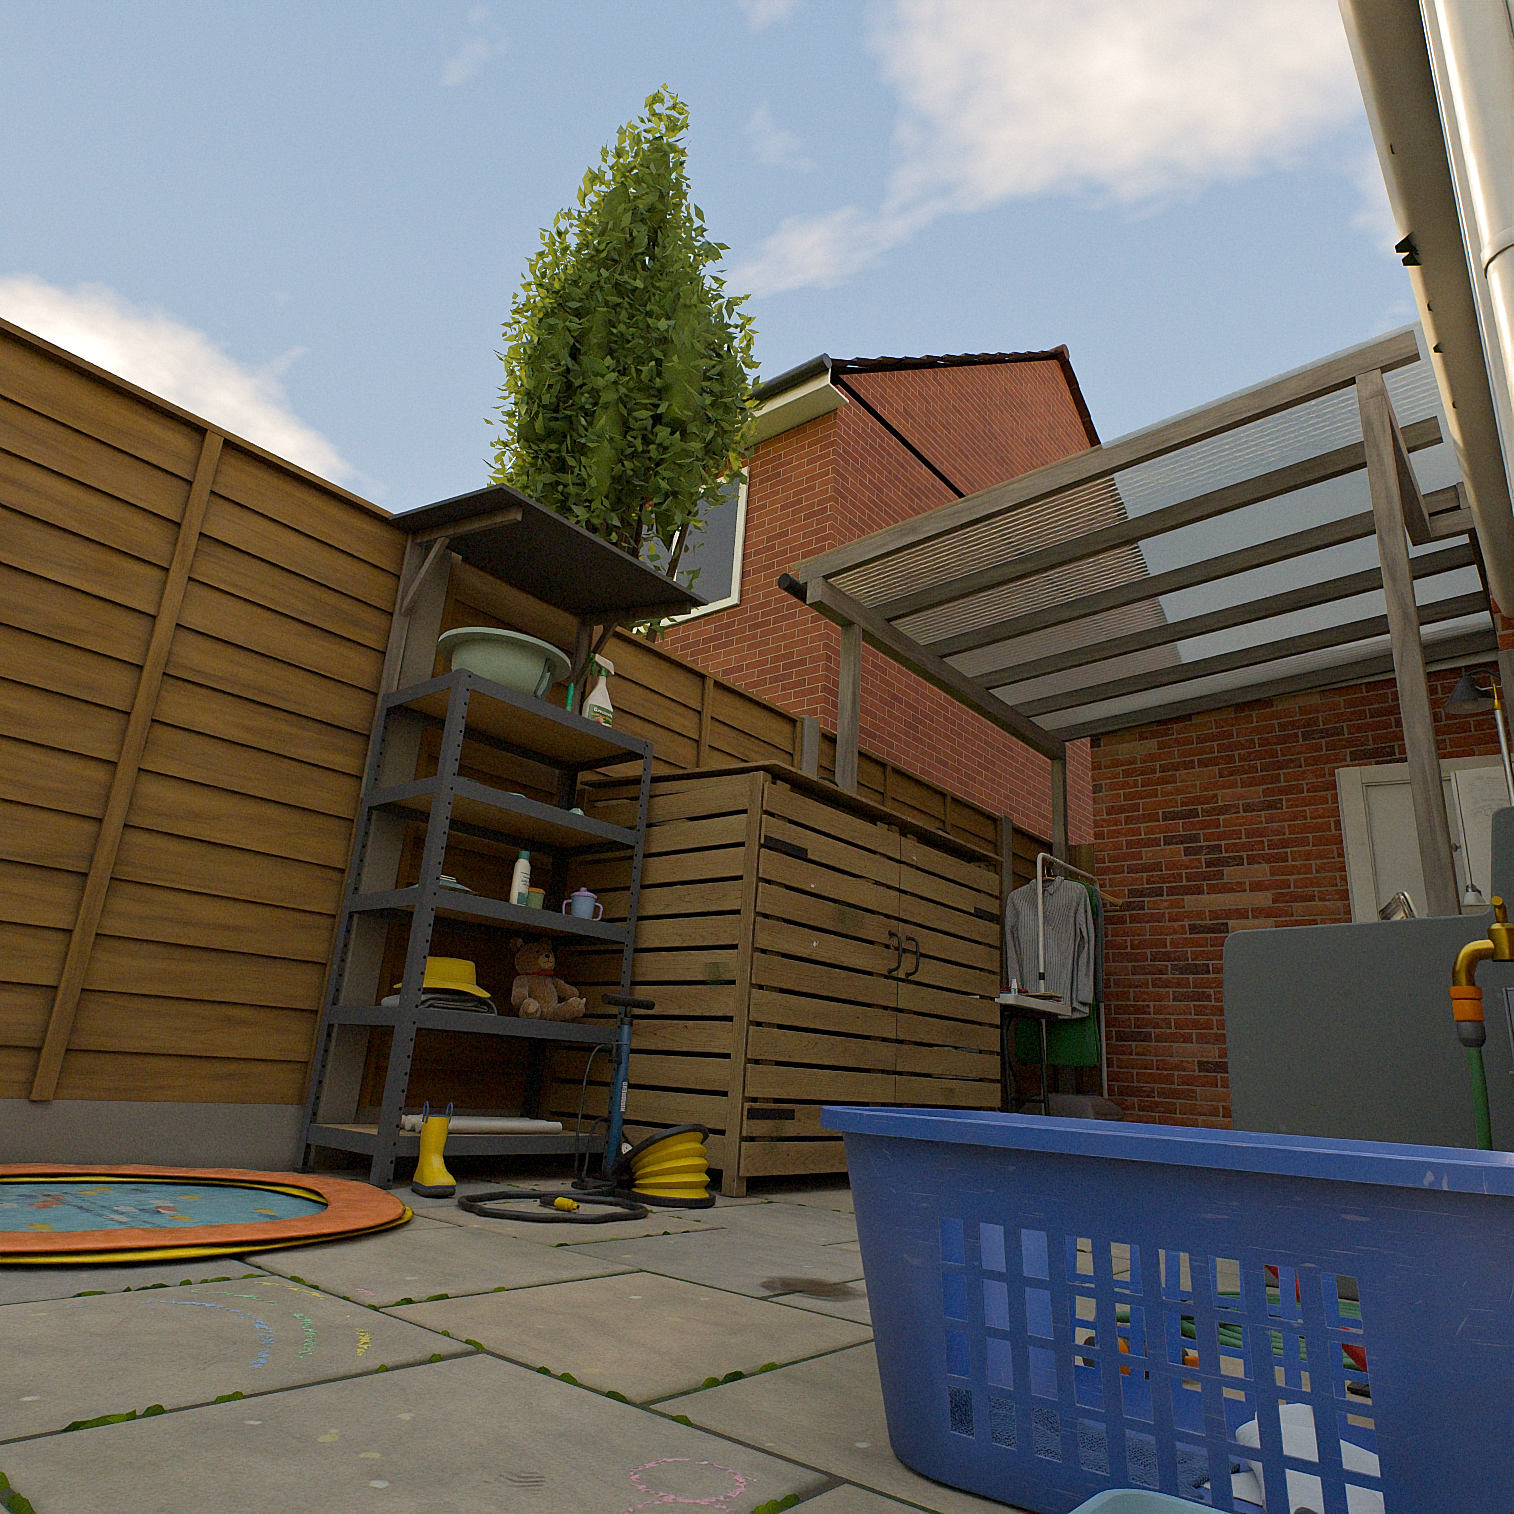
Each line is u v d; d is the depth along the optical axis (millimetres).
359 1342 1061
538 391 4706
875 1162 851
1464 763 4959
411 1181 2423
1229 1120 5337
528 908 2653
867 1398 988
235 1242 1462
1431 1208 627
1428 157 1961
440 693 2756
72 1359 951
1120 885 6049
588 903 2912
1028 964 5392
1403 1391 622
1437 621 4861
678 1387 983
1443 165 1975
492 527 2748
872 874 3168
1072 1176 754
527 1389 951
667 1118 2715
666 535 4661
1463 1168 610
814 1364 1094
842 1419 923
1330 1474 638
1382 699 5418
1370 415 3205
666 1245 1776
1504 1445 602
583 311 4898
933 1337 798
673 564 4782
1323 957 1823
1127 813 6144
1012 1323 764
